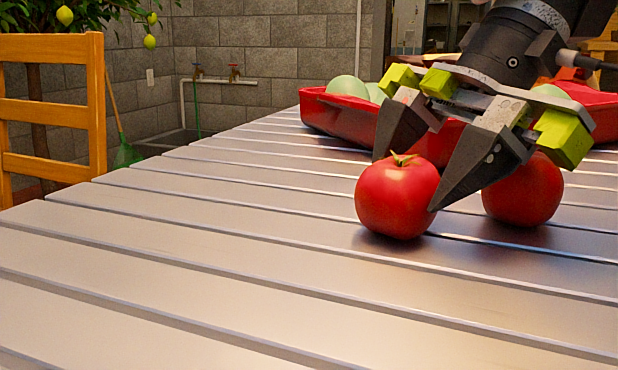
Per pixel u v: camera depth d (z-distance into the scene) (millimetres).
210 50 3562
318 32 3197
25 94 2608
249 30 3393
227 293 286
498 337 251
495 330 251
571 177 498
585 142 299
